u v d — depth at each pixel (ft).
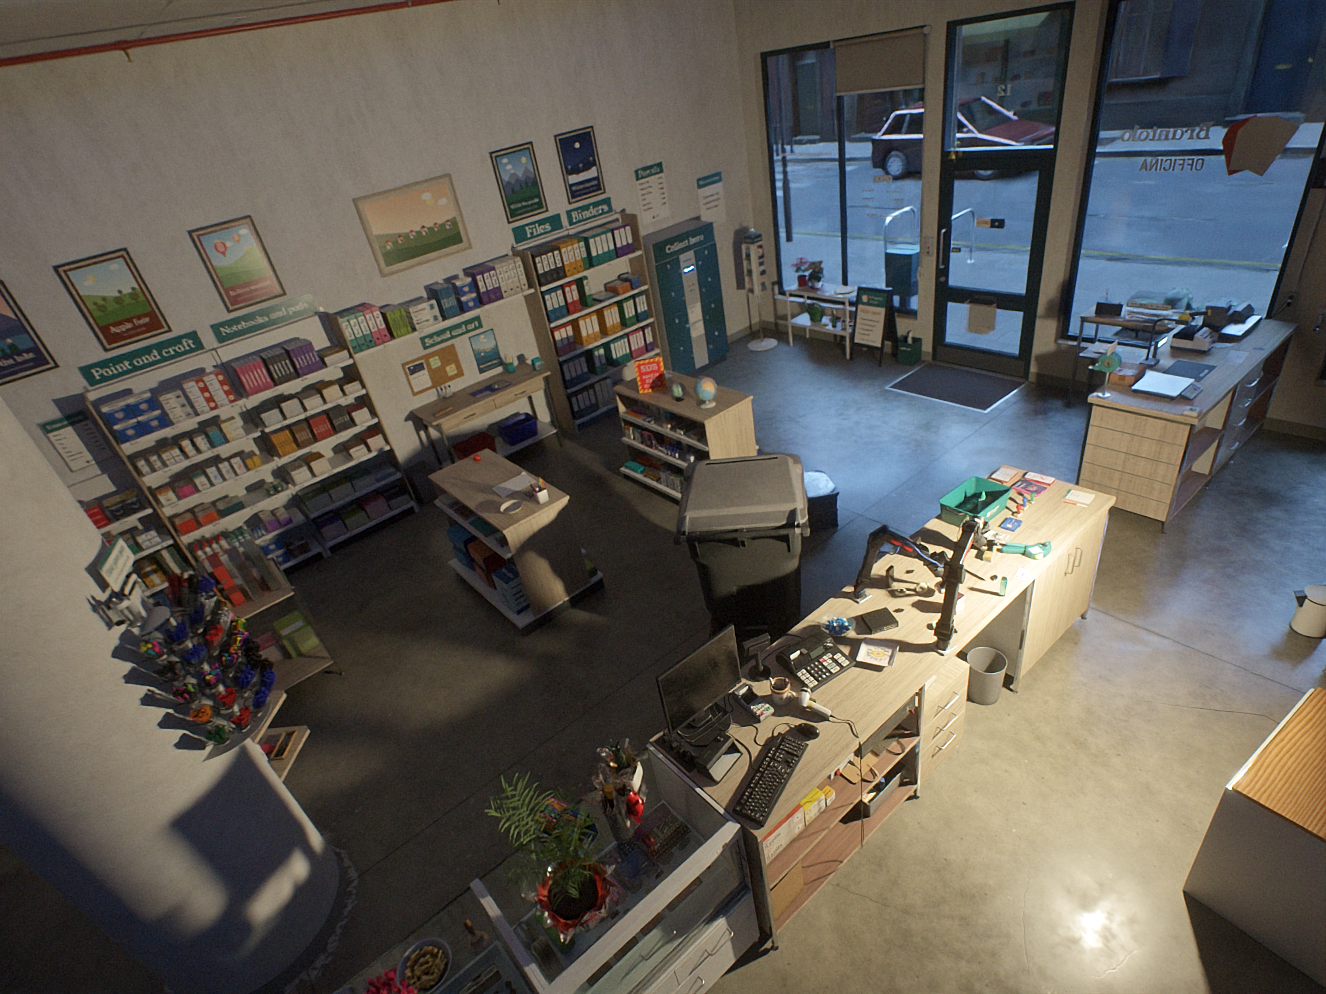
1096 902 10.856
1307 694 10.339
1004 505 13.963
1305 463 18.605
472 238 23.775
